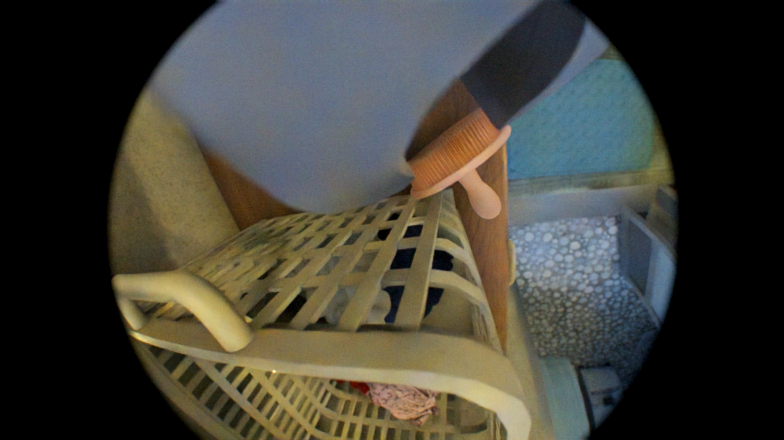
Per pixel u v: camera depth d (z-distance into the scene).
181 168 0.260
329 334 0.084
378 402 0.286
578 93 0.780
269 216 0.307
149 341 0.108
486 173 0.229
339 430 0.405
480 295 0.109
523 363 0.441
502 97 0.072
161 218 0.235
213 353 0.088
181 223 0.257
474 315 0.237
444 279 0.107
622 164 0.852
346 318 0.092
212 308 0.078
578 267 1.117
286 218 0.281
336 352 0.076
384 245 0.146
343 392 0.418
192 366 0.244
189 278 0.078
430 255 0.122
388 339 0.076
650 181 0.859
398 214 0.264
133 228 0.205
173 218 0.248
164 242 0.236
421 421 0.321
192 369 0.243
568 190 0.962
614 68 0.703
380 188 0.064
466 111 0.207
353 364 0.070
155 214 0.229
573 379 1.274
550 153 0.899
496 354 0.073
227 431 0.232
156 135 0.230
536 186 0.983
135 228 0.207
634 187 0.888
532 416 0.356
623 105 0.754
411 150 0.233
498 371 0.067
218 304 0.080
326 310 0.244
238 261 0.184
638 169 0.843
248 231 0.277
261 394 0.287
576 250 1.081
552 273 1.164
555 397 1.222
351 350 0.075
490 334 0.115
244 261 0.178
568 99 0.797
